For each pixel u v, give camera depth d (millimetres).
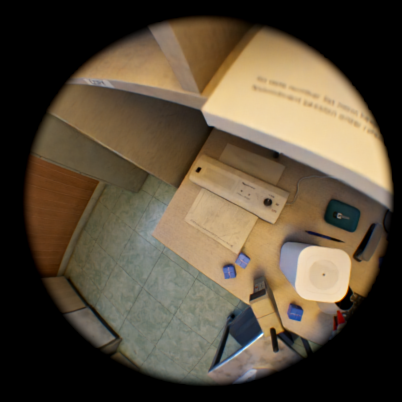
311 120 61
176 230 689
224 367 604
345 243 509
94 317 1446
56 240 1574
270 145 73
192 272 1380
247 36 95
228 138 709
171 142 578
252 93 71
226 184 585
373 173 51
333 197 549
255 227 605
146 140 479
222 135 720
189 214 651
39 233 1363
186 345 1262
